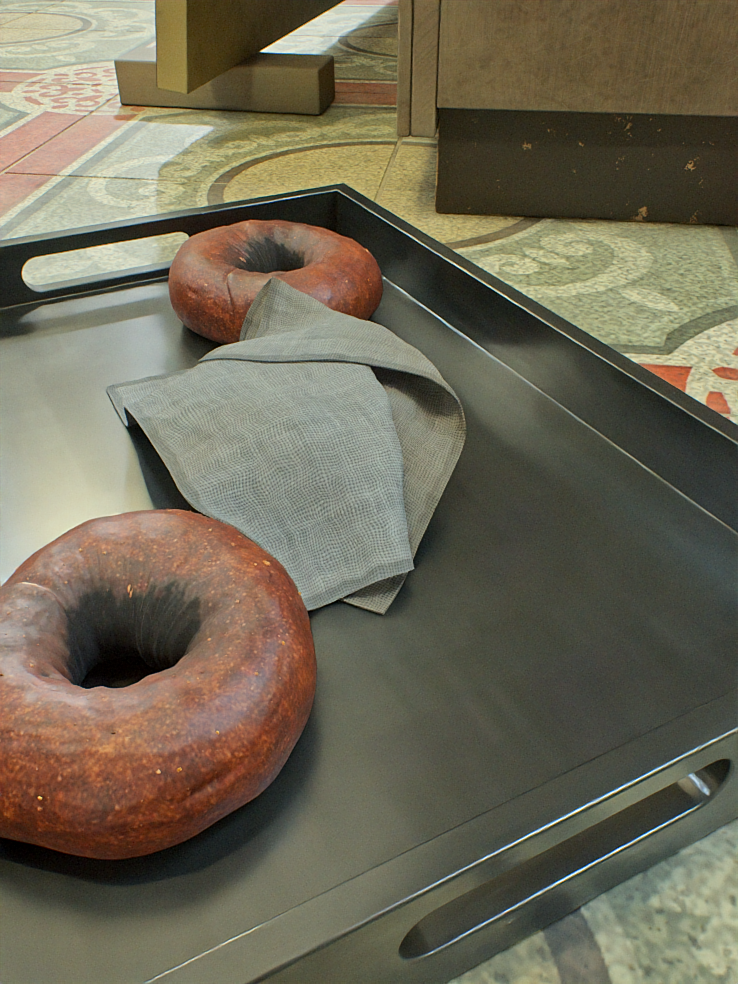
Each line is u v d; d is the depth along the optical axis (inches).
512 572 13.24
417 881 7.85
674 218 26.33
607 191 26.16
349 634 12.23
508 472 15.30
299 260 20.10
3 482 15.12
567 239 25.54
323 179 30.02
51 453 15.82
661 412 14.67
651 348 20.17
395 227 20.81
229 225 22.12
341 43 48.90
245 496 12.69
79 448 15.94
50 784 8.88
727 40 22.83
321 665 11.77
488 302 18.25
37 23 53.93
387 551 12.63
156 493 14.85
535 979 9.12
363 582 12.62
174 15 30.52
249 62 36.42
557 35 23.32
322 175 30.37
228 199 28.41
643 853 9.69
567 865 9.24
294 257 20.19
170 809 8.96
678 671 11.67
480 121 25.55
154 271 21.84
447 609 12.61
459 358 18.61
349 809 10.04
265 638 10.09
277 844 9.70
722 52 23.00
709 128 24.80
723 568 13.29
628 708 11.18
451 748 10.70
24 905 9.18
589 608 12.62
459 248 25.03
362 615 12.52
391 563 12.59
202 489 12.54
